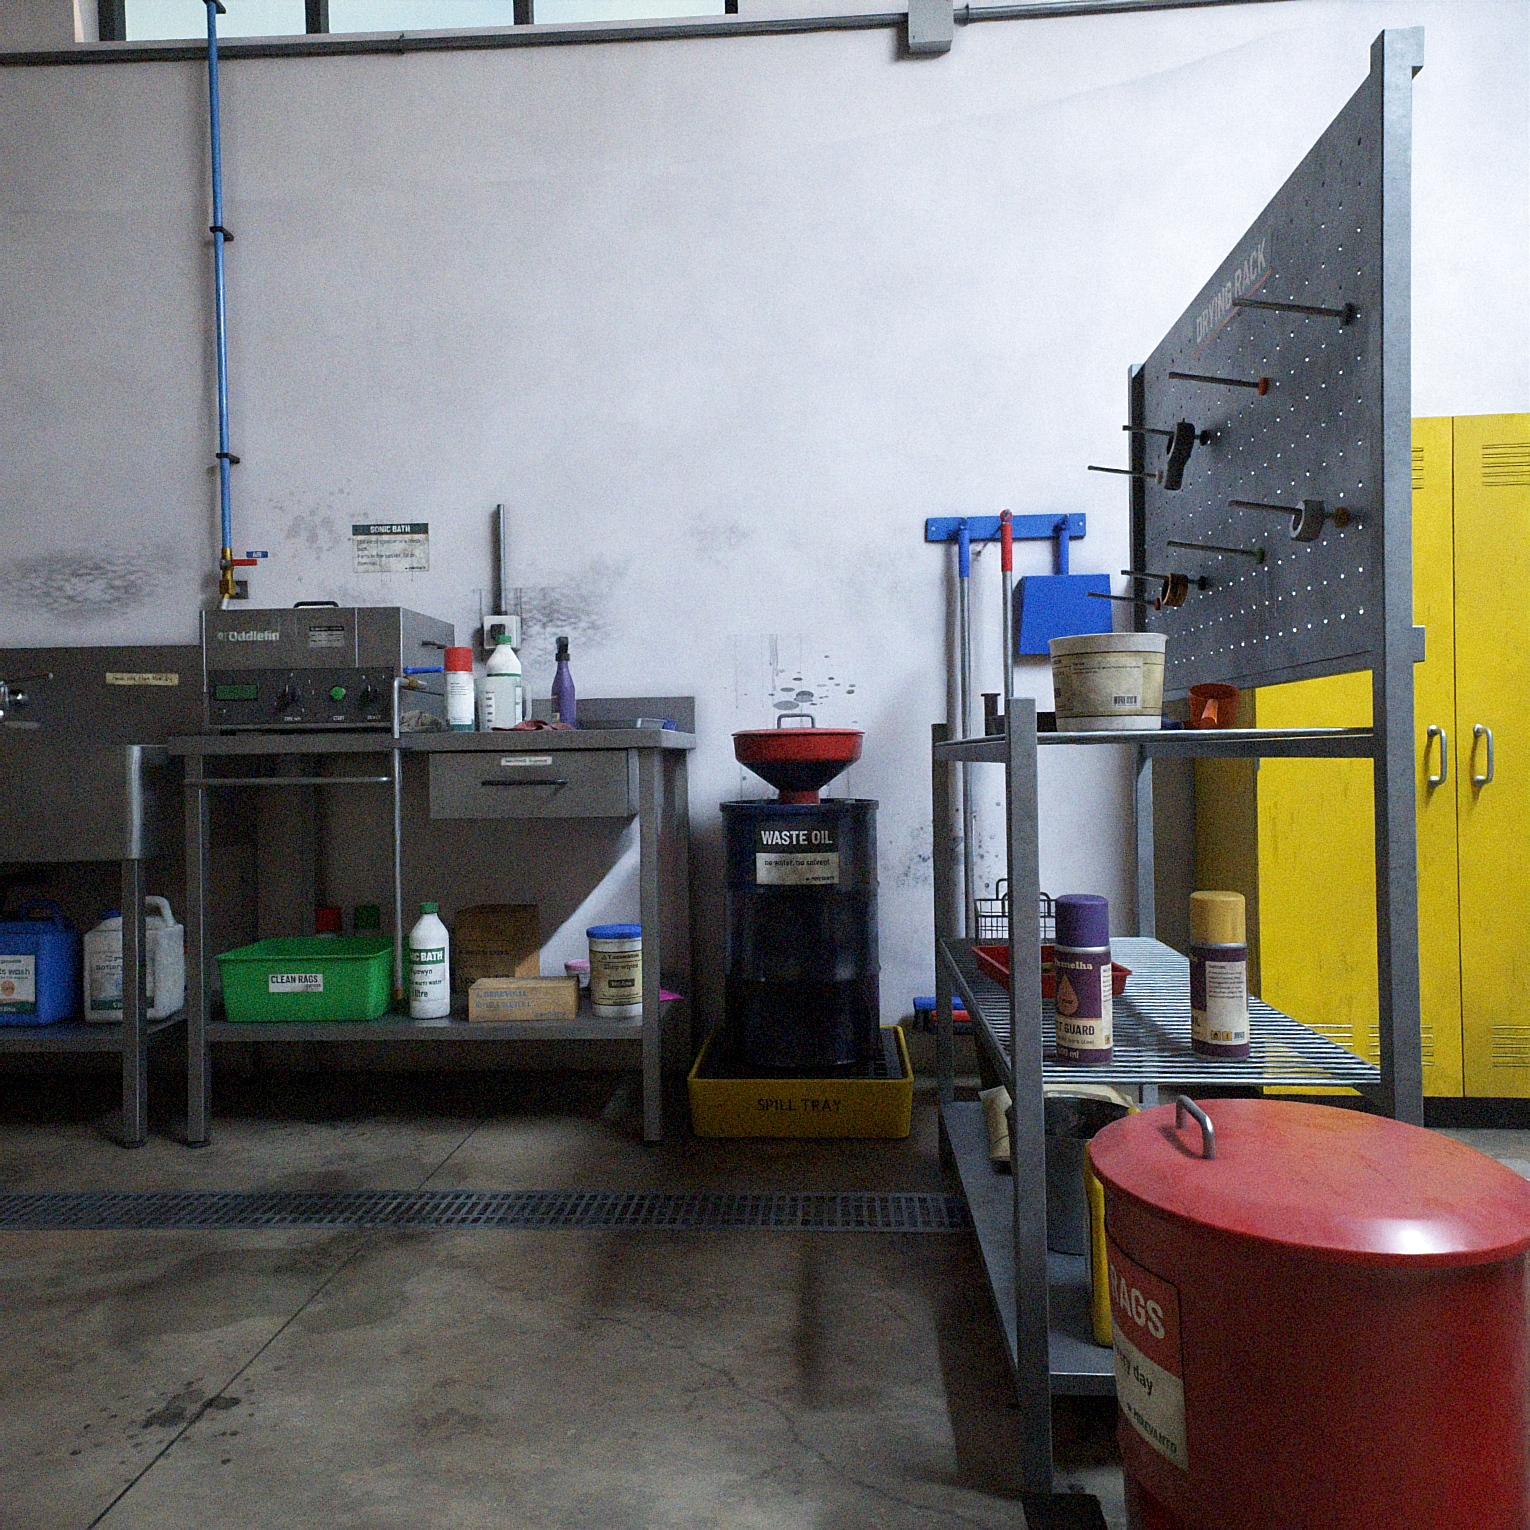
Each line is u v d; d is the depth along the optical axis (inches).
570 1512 51.49
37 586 126.96
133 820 101.20
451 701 104.70
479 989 101.06
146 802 102.25
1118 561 119.60
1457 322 117.51
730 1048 107.06
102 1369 64.68
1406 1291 34.45
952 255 120.69
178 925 111.15
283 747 99.31
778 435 121.84
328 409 124.92
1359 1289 34.57
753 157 122.01
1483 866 99.48
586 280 123.14
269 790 125.34
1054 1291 60.75
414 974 102.67
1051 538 120.03
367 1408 59.99
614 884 122.94
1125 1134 42.59
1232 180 118.90
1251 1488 36.12
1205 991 55.73
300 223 125.11
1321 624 59.07
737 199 122.12
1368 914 100.07
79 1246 81.11
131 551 126.30
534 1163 95.12
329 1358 65.04
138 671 123.19
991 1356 63.91
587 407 123.13
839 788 121.42
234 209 125.56
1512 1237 34.98
